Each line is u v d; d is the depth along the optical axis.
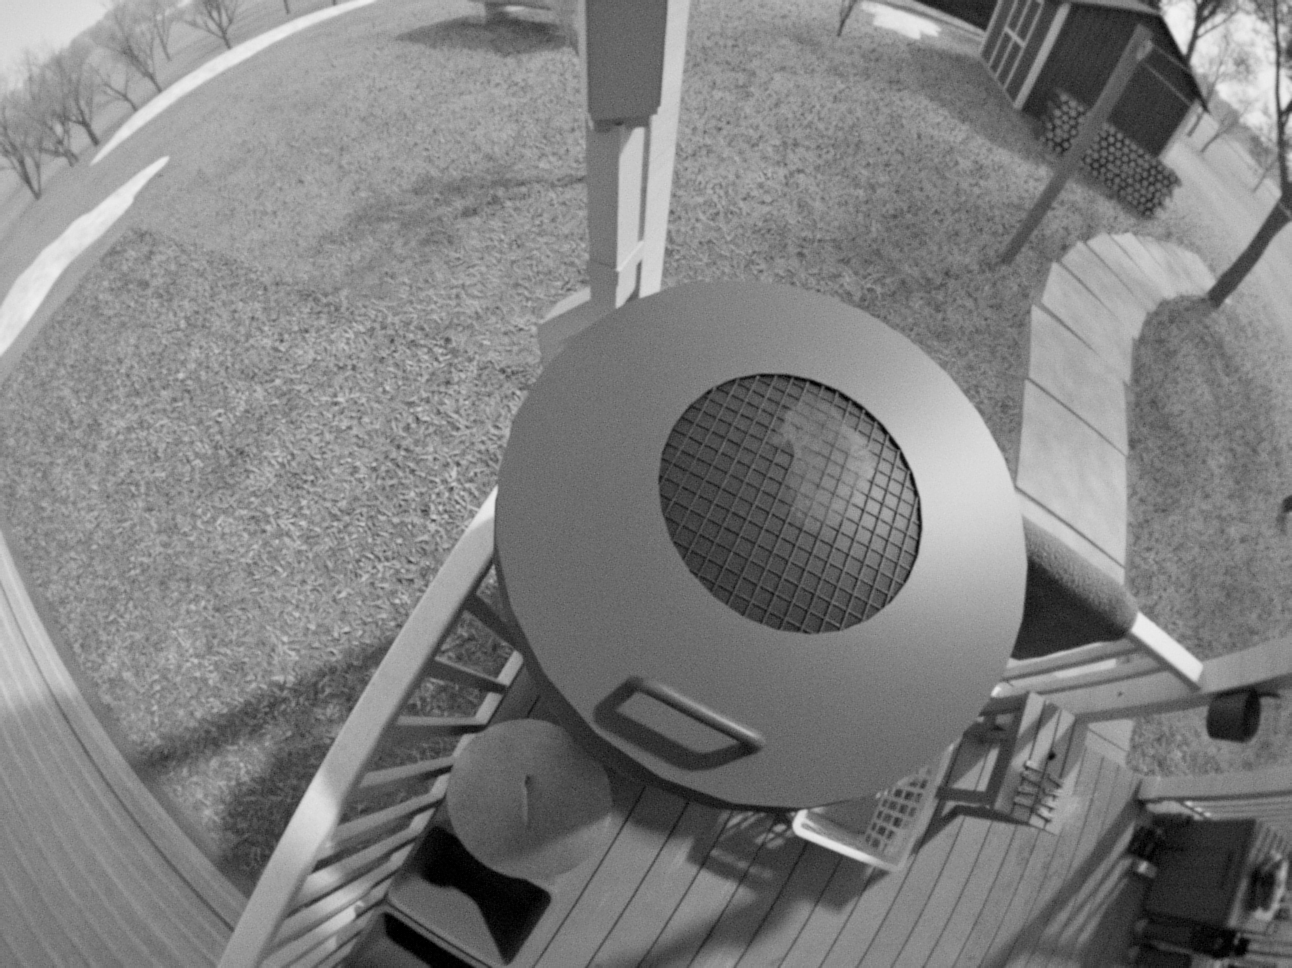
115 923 0.806
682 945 1.270
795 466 0.425
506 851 0.960
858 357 0.469
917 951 1.199
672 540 0.399
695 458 0.425
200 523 2.149
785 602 0.383
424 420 2.354
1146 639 0.718
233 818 1.661
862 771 0.333
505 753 1.038
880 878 1.321
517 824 0.979
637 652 0.368
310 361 2.508
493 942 1.019
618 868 1.372
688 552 0.395
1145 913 1.065
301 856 0.615
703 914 1.309
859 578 0.387
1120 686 0.969
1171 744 1.658
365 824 0.867
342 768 0.672
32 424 2.477
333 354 2.524
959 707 0.347
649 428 0.433
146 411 2.431
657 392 0.447
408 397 2.386
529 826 0.977
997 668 0.357
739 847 1.390
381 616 1.996
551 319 0.841
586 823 0.987
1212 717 0.591
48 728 1.276
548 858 0.957
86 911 0.747
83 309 2.908
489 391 2.402
